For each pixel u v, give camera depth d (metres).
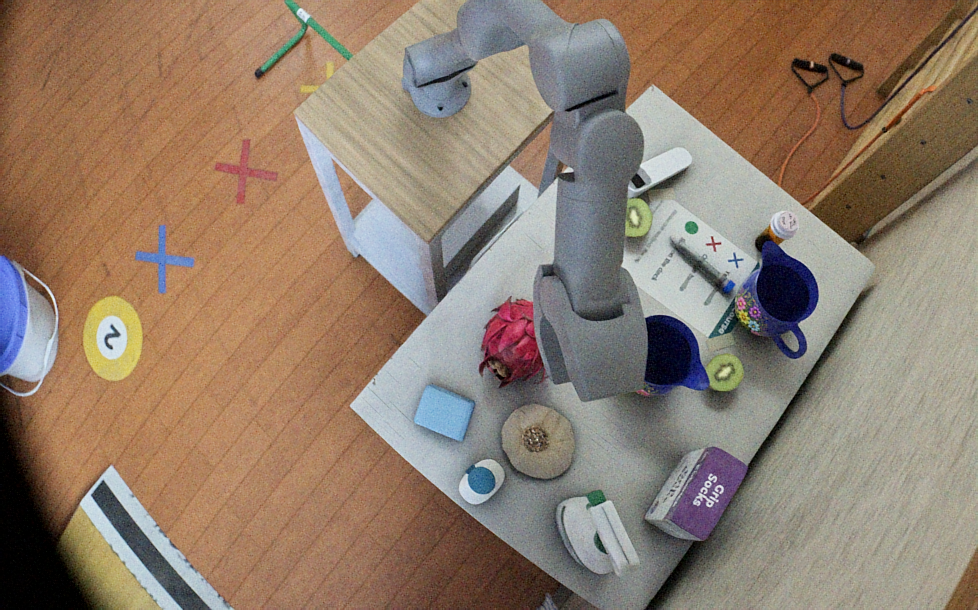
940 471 0.570
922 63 1.919
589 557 0.744
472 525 1.460
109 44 1.481
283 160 1.626
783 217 1.080
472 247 1.574
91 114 1.389
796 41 2.422
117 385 1.185
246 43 1.695
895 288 1.106
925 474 0.588
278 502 1.283
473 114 1.147
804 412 1.039
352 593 1.264
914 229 1.264
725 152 1.207
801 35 2.442
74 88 1.380
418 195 1.057
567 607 1.321
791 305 1.098
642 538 0.900
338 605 1.235
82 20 1.452
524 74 1.213
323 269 1.567
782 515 0.795
